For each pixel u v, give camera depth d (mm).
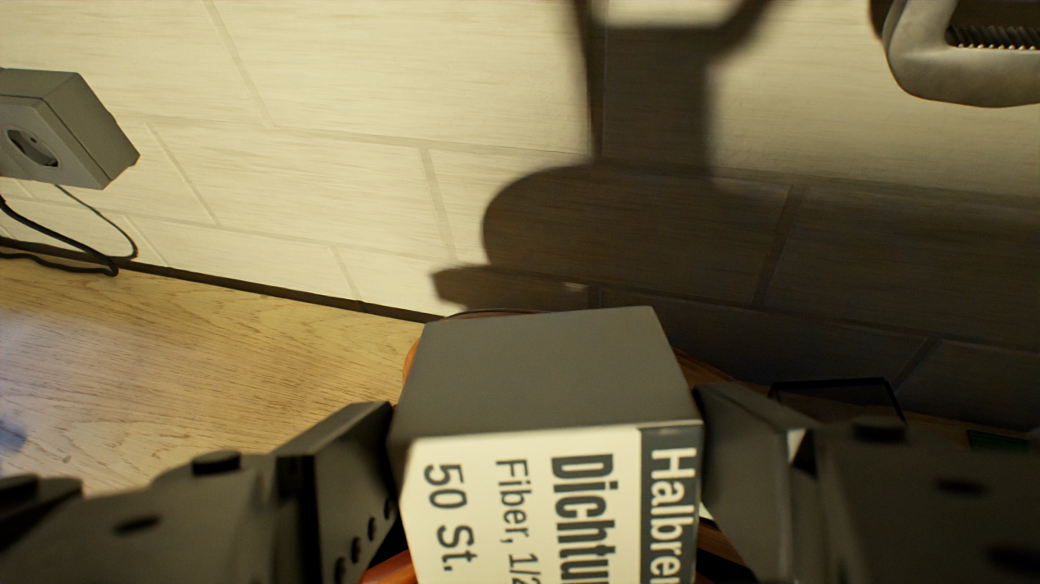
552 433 94
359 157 422
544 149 369
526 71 328
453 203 433
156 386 535
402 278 534
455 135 380
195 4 355
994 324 377
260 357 544
